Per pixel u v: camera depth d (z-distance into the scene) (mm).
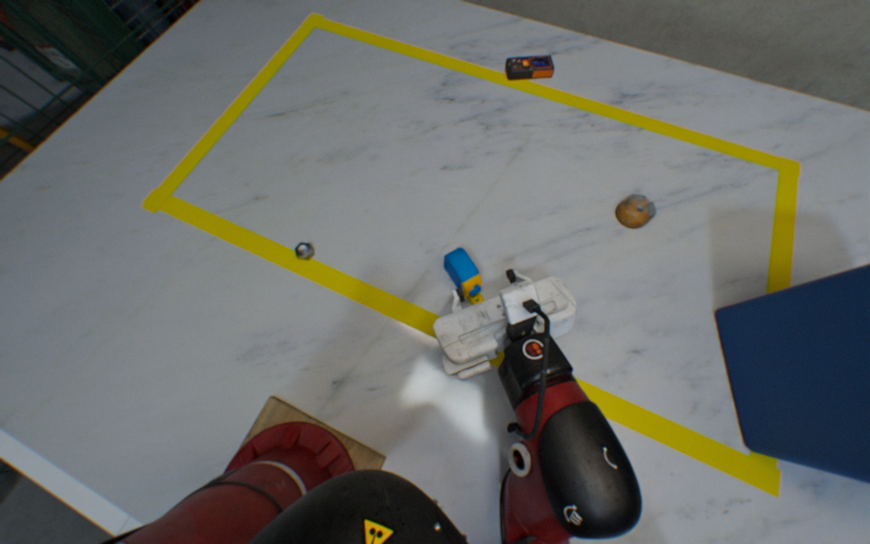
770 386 448
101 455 492
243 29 840
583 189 651
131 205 652
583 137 699
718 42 896
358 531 156
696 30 894
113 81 778
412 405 511
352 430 500
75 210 649
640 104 730
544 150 688
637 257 597
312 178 669
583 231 617
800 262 589
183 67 793
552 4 992
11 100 1764
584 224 623
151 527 263
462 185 658
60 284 592
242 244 617
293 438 467
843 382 364
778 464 476
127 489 475
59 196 662
